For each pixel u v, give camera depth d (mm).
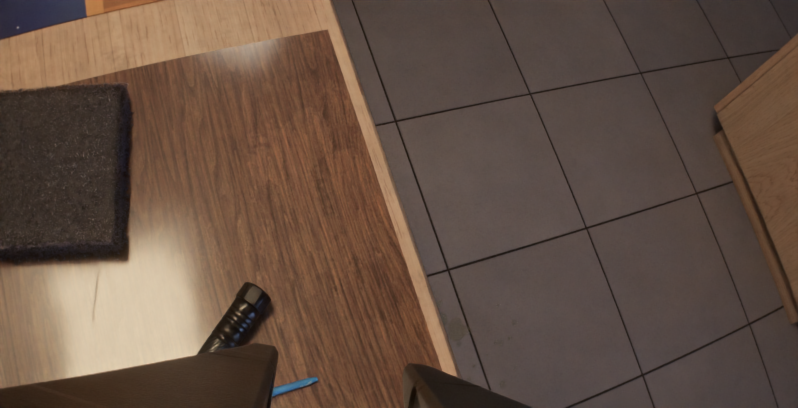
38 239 299
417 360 336
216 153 352
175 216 335
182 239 332
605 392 1155
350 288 342
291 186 355
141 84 357
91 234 306
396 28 1328
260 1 392
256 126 362
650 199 1316
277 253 340
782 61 1141
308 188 356
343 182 362
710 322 1248
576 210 1269
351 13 1318
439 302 1148
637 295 1233
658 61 1454
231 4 387
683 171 1360
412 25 1339
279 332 327
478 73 1331
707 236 1316
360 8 1327
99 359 303
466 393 92
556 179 1283
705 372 1208
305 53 385
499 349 1141
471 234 1205
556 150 1306
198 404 66
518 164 1276
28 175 308
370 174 367
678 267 1275
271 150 359
